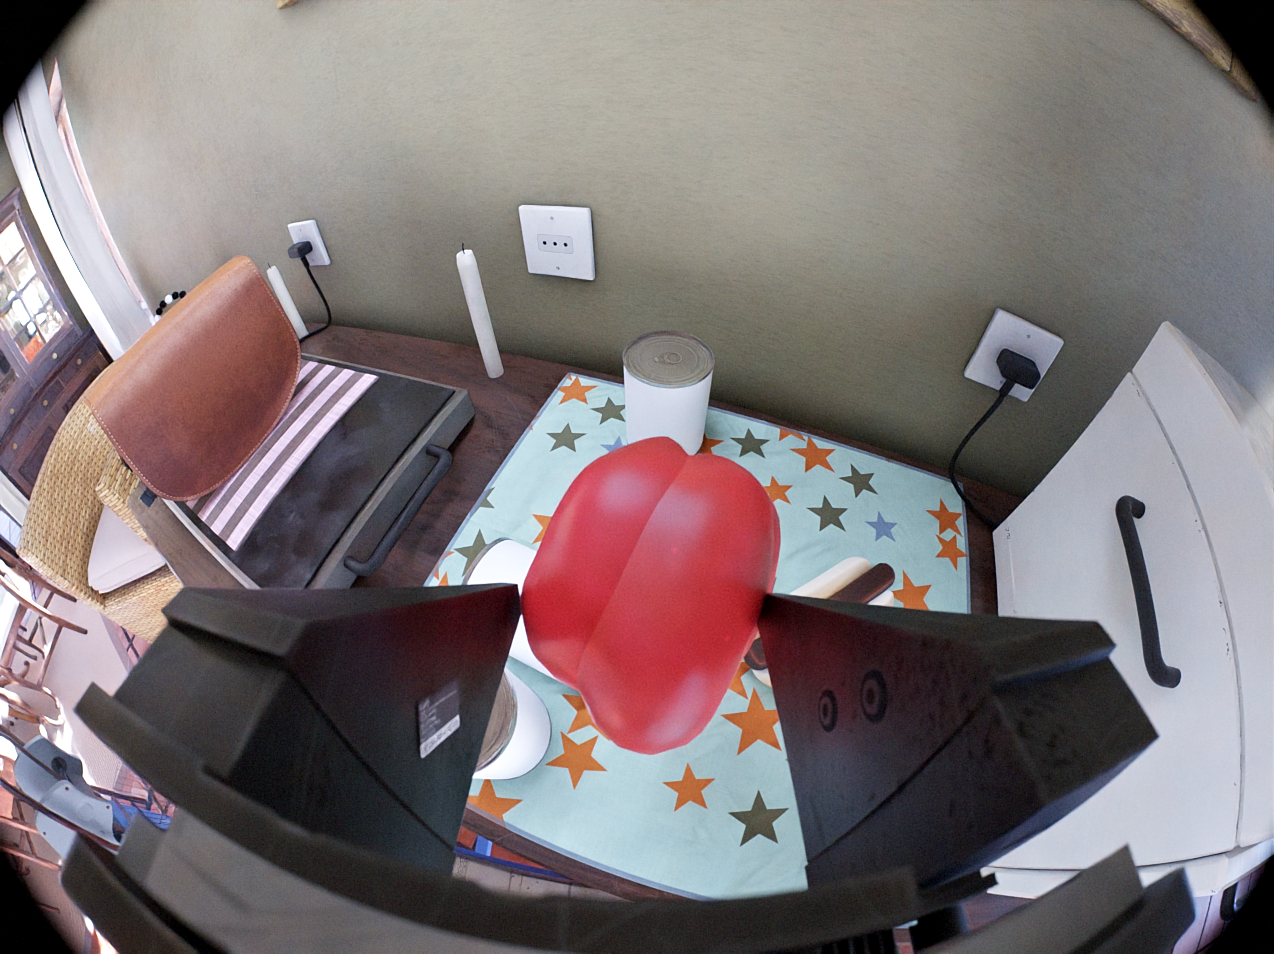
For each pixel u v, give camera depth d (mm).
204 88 299
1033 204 226
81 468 652
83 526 633
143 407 248
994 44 146
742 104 274
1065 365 309
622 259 436
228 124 365
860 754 57
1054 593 255
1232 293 131
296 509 358
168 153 415
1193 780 64
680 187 353
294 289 654
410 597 69
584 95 303
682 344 401
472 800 266
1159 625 134
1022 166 209
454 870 260
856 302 377
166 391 270
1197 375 124
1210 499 111
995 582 363
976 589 360
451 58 288
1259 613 59
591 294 485
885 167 270
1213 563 102
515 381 538
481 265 499
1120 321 243
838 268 359
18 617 545
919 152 247
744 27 219
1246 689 54
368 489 372
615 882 234
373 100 335
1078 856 114
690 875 236
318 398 452
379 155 397
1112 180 165
